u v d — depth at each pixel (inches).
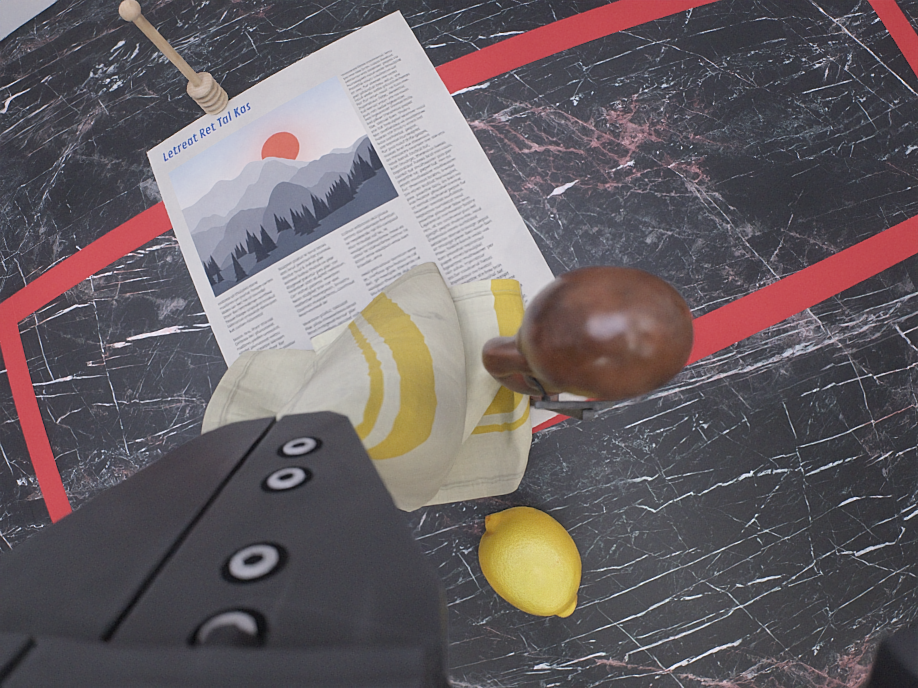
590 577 11.87
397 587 1.99
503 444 11.88
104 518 2.76
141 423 12.97
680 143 12.48
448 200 12.77
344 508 2.64
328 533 2.42
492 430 12.08
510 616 11.93
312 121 13.21
